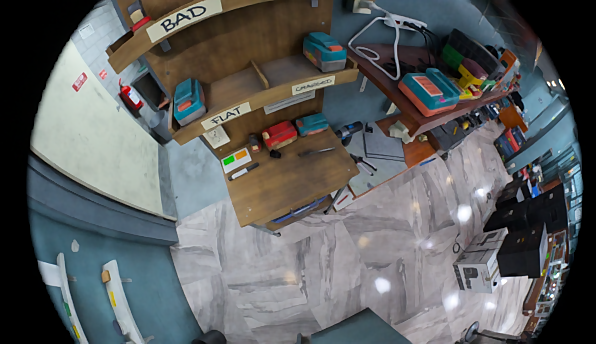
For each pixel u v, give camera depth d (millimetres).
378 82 382
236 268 1346
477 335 836
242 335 1112
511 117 1664
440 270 1289
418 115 338
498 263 782
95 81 435
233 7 146
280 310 1224
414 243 1407
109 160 697
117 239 726
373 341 710
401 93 364
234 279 1310
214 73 367
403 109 354
